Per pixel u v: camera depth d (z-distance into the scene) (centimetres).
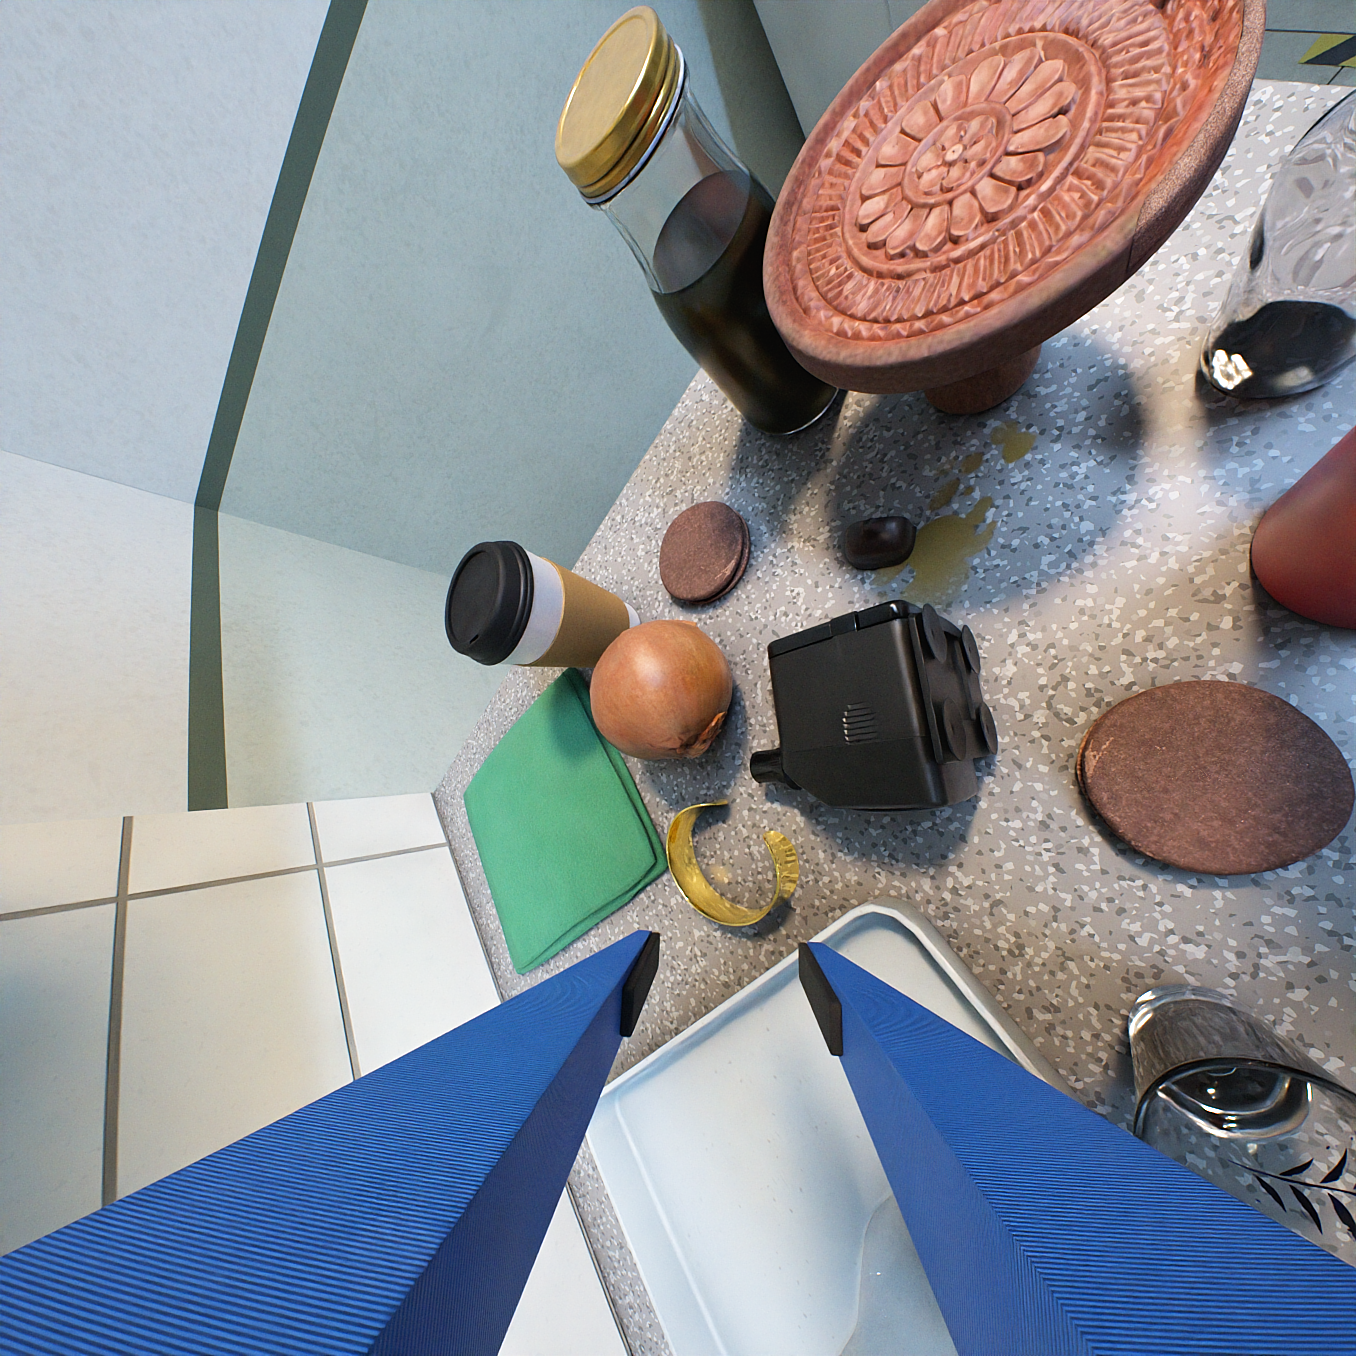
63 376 42.1
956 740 14.1
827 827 21.4
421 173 46.0
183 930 26.6
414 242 49.3
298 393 52.7
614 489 85.8
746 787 24.2
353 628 55.9
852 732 16.3
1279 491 13.8
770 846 20.6
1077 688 16.5
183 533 50.1
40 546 38.7
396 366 56.0
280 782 37.3
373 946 32.2
